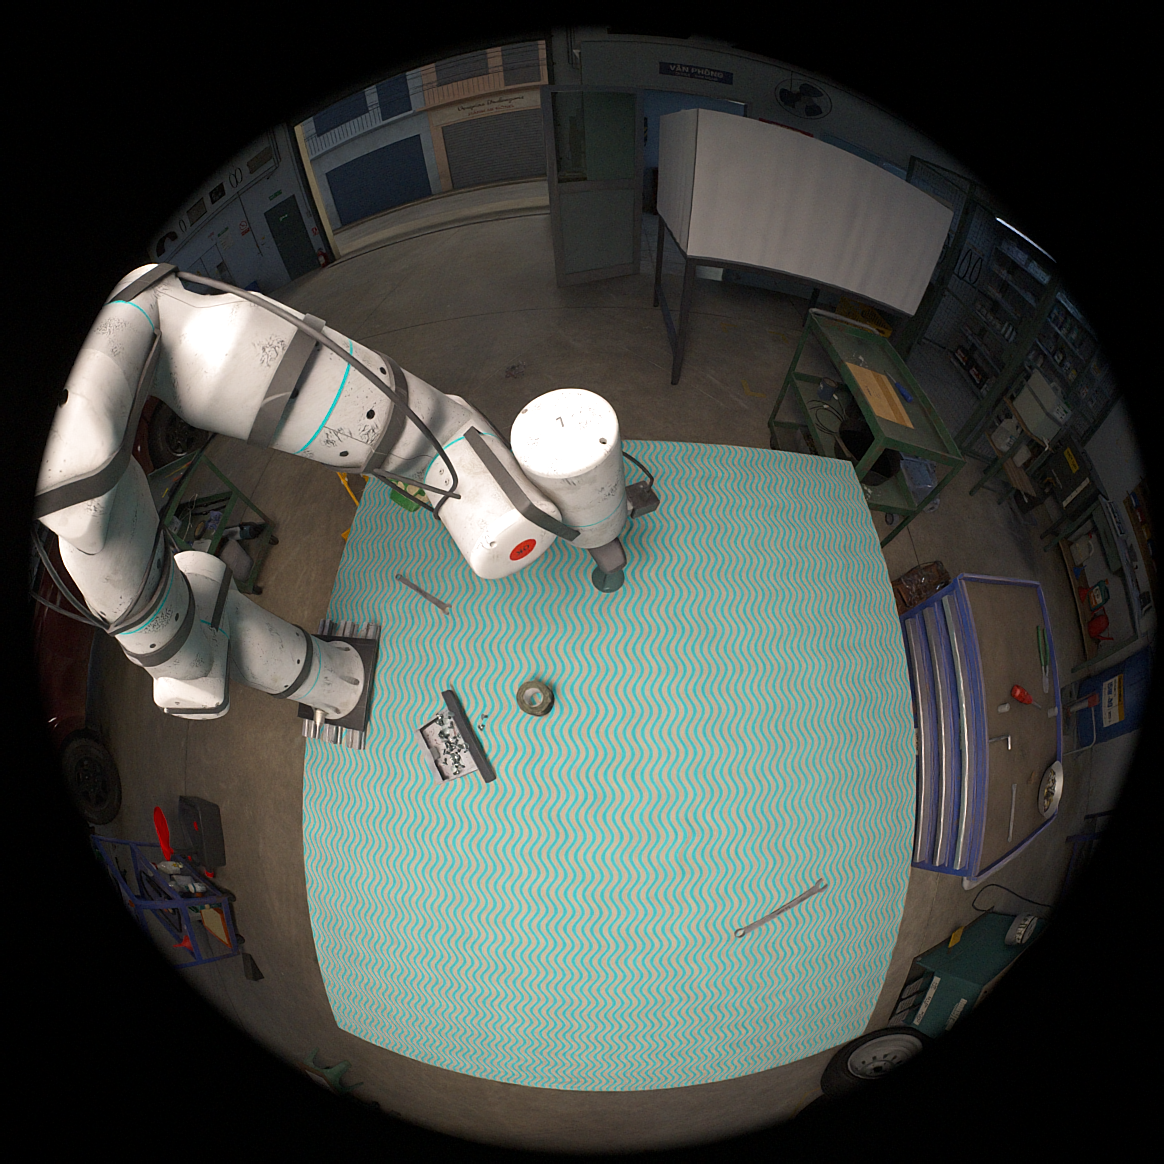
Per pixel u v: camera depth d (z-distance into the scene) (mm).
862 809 565
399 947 475
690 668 698
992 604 576
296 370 173
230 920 780
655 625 732
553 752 646
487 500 332
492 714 674
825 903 493
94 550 83
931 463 1563
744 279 2742
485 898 535
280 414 182
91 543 77
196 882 826
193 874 819
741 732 647
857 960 412
